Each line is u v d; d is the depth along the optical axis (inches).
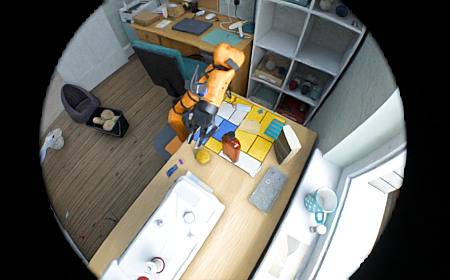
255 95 72.80
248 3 50.98
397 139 14.23
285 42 47.95
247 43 48.36
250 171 29.52
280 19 48.56
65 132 70.77
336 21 30.92
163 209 16.11
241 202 27.22
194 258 23.47
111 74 88.71
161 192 28.36
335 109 32.50
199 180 26.67
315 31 45.27
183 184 17.27
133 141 66.94
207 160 29.83
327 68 42.06
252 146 31.85
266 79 57.33
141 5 68.01
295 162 30.19
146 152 64.37
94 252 47.07
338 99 33.94
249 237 24.68
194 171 30.00
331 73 41.34
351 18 32.20
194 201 16.39
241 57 19.90
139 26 57.55
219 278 22.09
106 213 53.59
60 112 77.18
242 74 58.98
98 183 58.70
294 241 20.43
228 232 25.13
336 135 24.16
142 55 42.80
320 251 18.08
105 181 59.08
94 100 73.79
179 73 42.53
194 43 49.25
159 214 15.89
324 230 18.40
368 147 18.73
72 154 64.94
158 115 72.85
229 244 24.31
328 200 21.08
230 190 28.20
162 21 57.88
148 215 26.57
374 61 20.32
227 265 22.92
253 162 30.31
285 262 19.32
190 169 30.20
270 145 31.83
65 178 59.71
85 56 70.79
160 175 29.82
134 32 73.06
